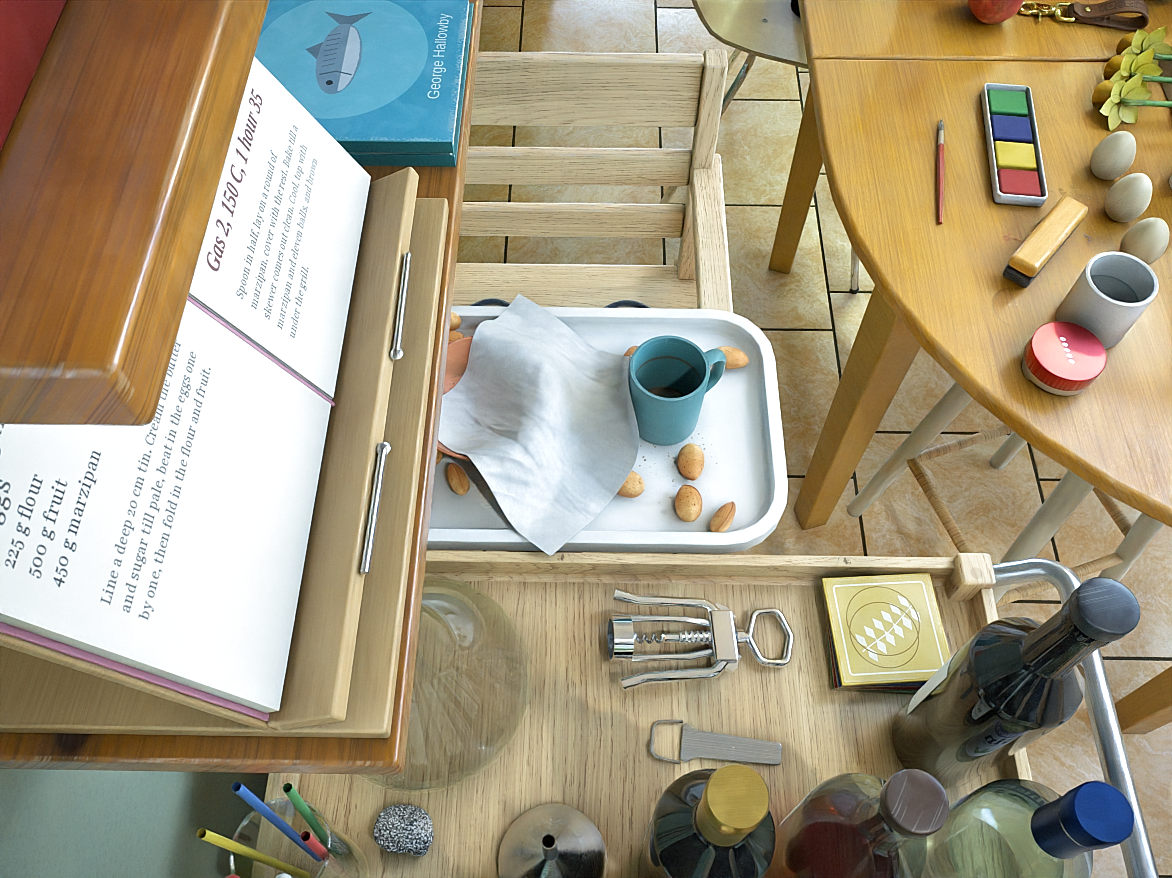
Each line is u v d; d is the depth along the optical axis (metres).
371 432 0.518
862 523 1.751
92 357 0.188
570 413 0.927
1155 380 1.014
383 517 0.523
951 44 1.279
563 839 0.741
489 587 0.889
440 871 0.769
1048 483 1.789
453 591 0.887
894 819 0.529
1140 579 1.695
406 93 0.674
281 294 0.522
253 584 0.459
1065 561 1.712
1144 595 1.680
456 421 0.932
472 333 1.010
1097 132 1.197
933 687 0.722
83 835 0.664
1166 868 1.463
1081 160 1.173
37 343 0.189
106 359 0.188
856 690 0.838
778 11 1.766
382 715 0.470
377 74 0.684
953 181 1.156
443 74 0.684
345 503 0.502
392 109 0.666
